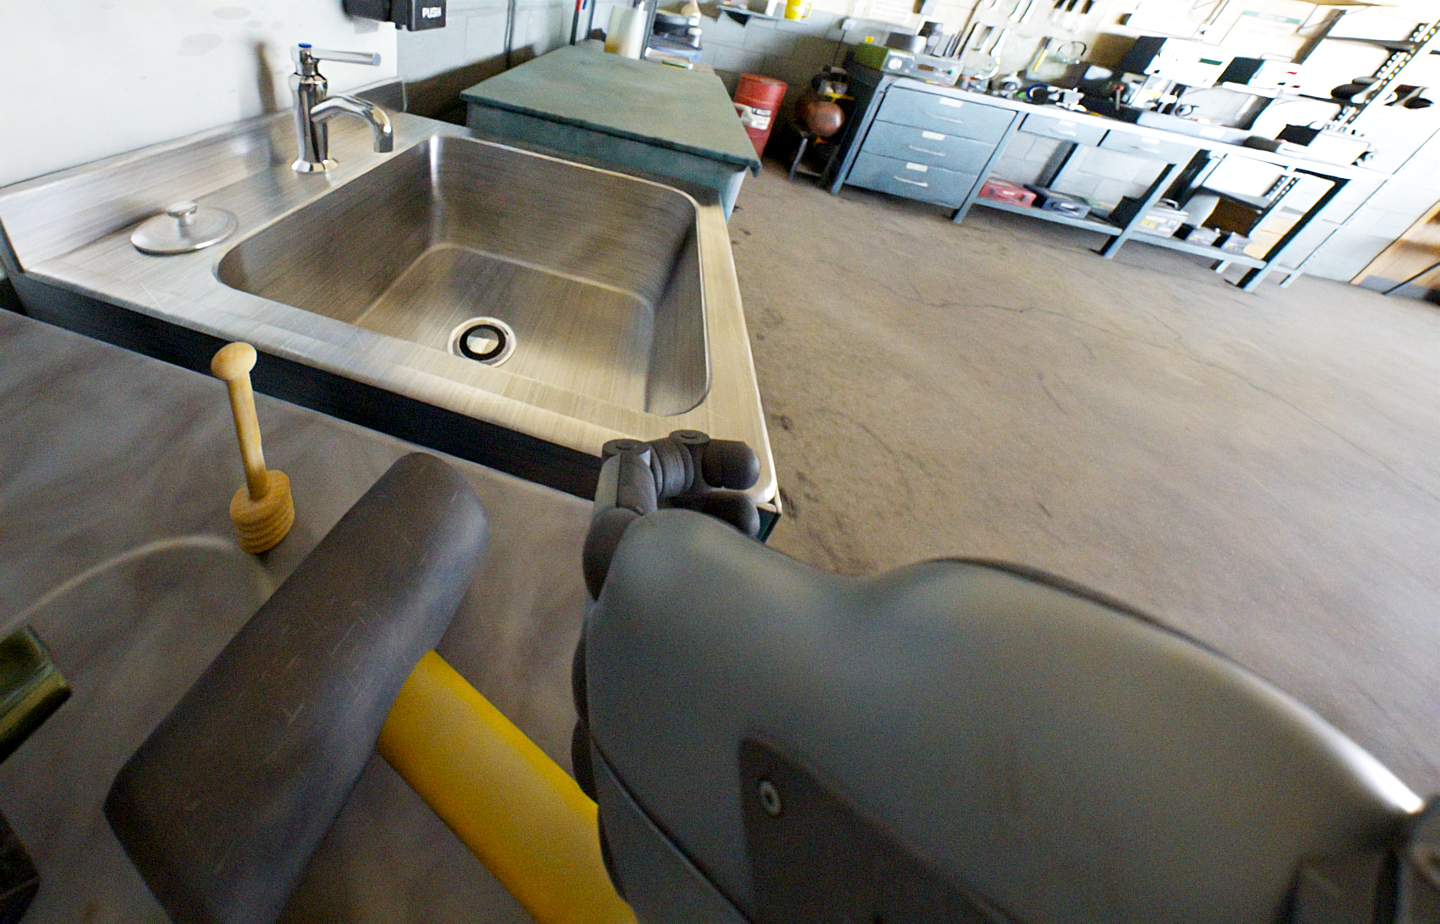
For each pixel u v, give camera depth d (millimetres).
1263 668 945
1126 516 1218
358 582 141
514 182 685
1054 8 3061
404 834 133
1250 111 3041
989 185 2959
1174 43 2816
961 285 2249
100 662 152
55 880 118
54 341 254
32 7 291
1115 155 3346
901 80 2758
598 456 261
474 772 126
